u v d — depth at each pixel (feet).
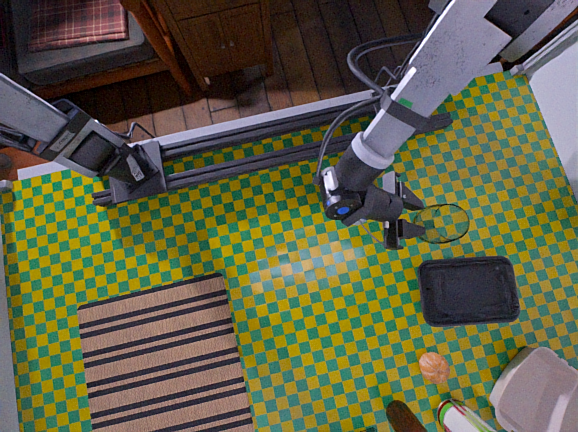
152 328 1.716
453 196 1.846
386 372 1.686
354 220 1.201
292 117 1.826
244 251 1.797
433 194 1.848
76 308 1.748
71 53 3.668
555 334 1.714
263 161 1.782
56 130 1.116
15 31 3.735
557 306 1.739
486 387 1.671
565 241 1.799
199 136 1.925
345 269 1.778
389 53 5.152
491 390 1.668
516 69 1.923
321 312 1.740
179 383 1.669
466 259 1.685
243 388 1.663
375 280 1.767
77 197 1.855
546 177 1.863
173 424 1.635
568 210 1.829
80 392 1.675
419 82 0.722
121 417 1.642
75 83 4.076
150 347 1.700
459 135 1.909
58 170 1.893
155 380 1.672
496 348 1.703
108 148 1.345
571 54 1.665
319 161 1.172
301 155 1.787
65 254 1.799
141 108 5.012
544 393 1.649
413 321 1.729
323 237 1.809
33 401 1.668
